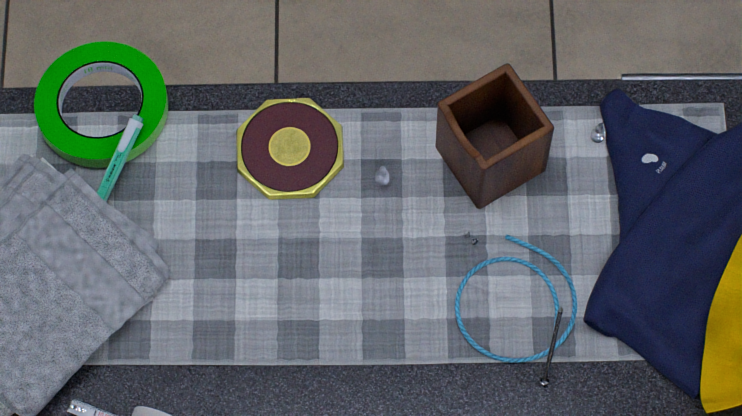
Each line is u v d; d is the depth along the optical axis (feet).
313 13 9.347
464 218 5.743
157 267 5.638
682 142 5.787
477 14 9.328
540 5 9.338
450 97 5.522
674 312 5.611
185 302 5.670
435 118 5.859
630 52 9.241
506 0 9.351
